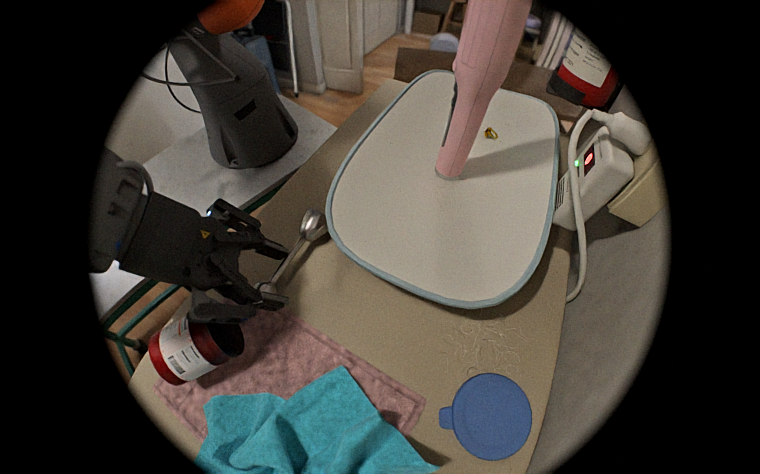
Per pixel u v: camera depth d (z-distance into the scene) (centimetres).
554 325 30.9
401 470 21.5
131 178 16.5
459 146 31.0
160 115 101.1
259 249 30.8
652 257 21.0
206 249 23.5
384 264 28.9
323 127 68.7
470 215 33.2
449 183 36.3
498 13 17.8
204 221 24.5
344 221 30.6
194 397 25.3
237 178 58.5
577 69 36.5
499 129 43.2
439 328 30.7
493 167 37.9
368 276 33.9
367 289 33.0
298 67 184.7
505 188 35.0
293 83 198.2
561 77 40.3
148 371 26.4
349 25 155.6
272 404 25.0
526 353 29.1
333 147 47.0
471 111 26.7
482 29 19.4
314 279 33.5
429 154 39.1
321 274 33.9
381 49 248.3
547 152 36.8
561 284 33.8
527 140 40.2
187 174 59.2
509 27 18.6
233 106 49.4
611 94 40.0
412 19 283.5
